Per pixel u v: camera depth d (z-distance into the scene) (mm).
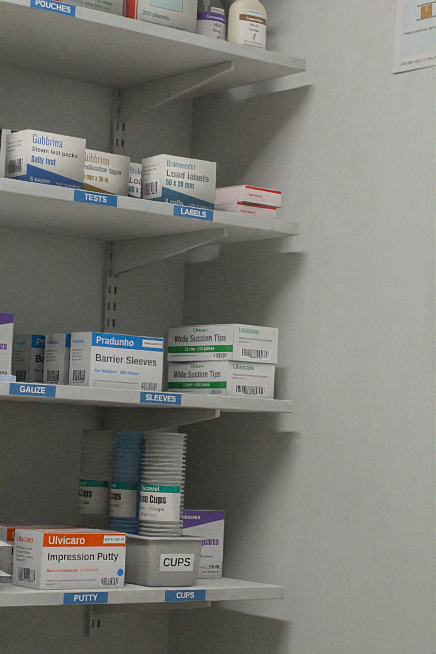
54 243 3094
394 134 2819
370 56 2885
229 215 2841
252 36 2973
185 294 3270
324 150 2964
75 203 2665
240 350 2886
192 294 3252
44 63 2992
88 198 2664
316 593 2886
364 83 2892
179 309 3267
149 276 3225
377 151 2850
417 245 2752
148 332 3220
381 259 2820
